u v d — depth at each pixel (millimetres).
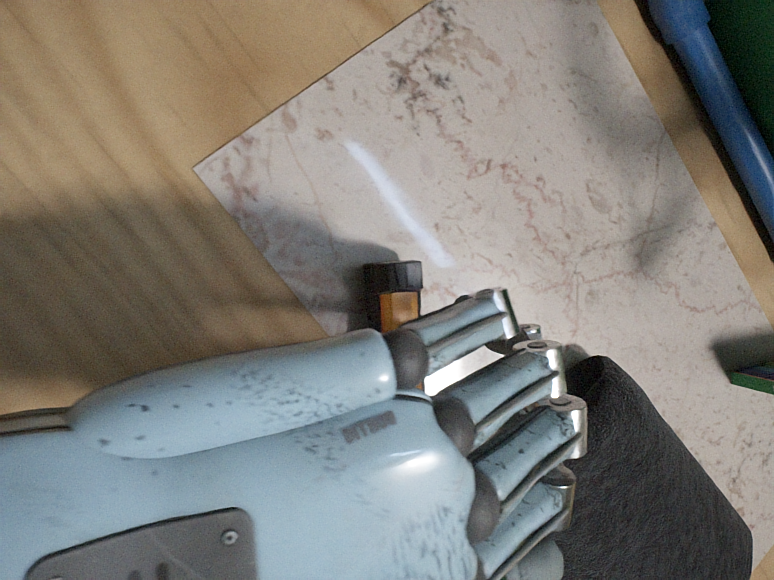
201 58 242
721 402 362
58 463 93
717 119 334
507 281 301
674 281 343
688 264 346
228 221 250
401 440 109
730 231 360
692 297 349
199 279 246
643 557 302
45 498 89
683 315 347
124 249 235
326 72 262
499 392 135
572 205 313
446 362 130
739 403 368
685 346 348
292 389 107
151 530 92
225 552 96
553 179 308
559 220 311
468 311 141
